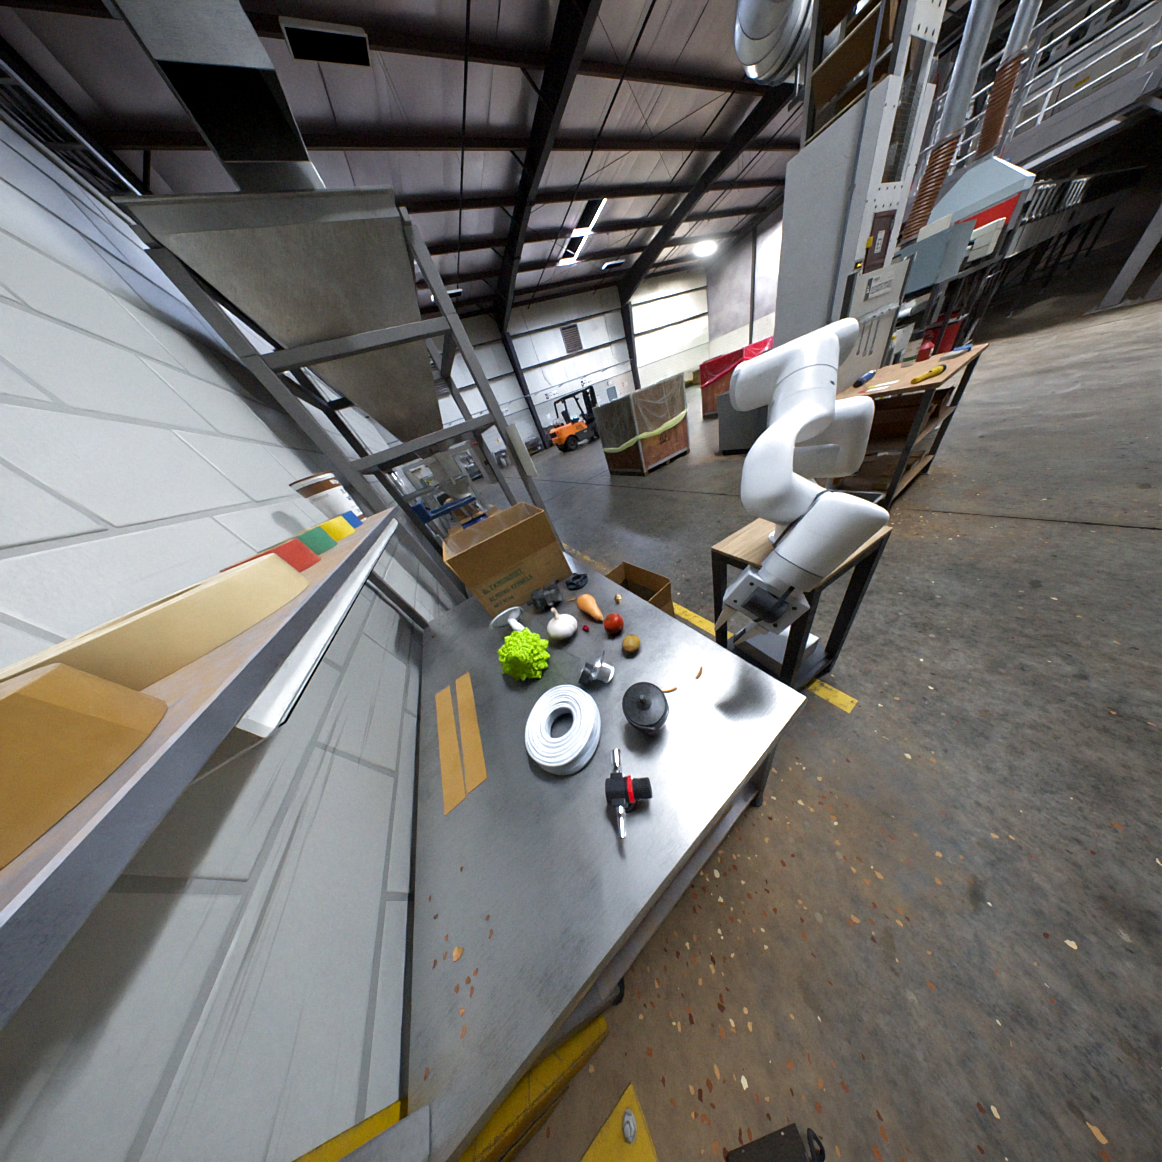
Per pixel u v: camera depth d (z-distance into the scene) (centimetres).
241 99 81.0
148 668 19.8
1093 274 616.4
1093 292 488.0
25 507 32.1
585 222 1060.1
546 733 52.7
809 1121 52.6
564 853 40.9
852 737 96.9
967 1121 48.8
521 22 512.6
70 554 33.1
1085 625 101.3
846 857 76.3
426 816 51.9
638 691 50.5
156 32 61.3
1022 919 61.6
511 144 691.7
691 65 702.6
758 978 66.0
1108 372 244.7
